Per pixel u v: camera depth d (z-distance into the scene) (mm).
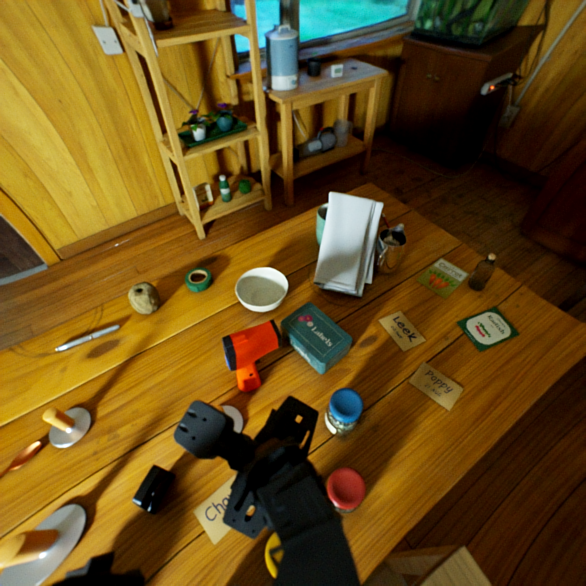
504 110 2349
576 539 1132
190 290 828
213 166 2200
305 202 2294
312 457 581
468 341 723
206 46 1728
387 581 923
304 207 2259
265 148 1927
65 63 1495
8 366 703
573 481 1216
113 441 601
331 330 686
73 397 655
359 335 737
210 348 723
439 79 2233
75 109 1584
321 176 2494
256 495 273
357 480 481
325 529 234
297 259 891
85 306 1751
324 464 574
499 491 1182
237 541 504
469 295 803
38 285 1853
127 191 1971
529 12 2142
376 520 518
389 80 2593
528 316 761
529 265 1889
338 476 485
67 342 737
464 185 2401
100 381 677
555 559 1100
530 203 2261
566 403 1381
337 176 2490
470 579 522
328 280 762
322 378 674
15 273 1886
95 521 526
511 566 1077
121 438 604
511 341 720
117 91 1629
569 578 1085
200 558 492
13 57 1441
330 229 785
